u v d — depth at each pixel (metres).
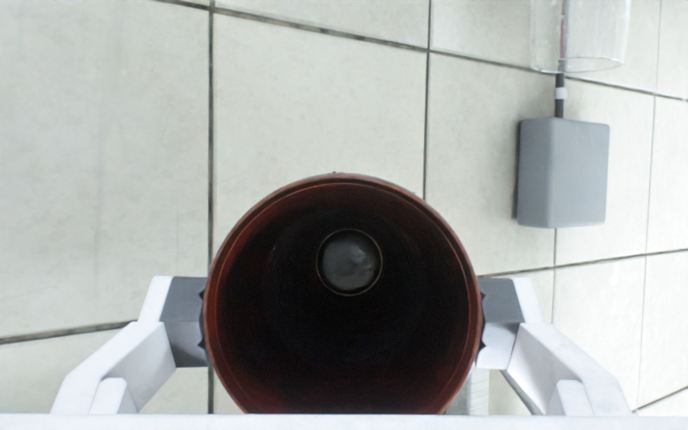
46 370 0.275
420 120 0.404
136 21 0.288
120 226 0.290
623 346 0.590
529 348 0.146
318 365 0.187
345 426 0.115
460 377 0.147
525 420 0.117
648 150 0.593
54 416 0.117
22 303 0.267
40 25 0.263
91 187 0.281
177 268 0.309
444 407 0.147
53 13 0.266
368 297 0.243
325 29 0.357
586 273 0.542
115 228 0.289
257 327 0.178
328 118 0.359
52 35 0.266
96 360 0.136
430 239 0.168
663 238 0.624
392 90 0.388
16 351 0.267
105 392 0.129
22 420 0.116
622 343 0.589
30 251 0.267
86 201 0.280
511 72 0.458
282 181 0.343
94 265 0.284
